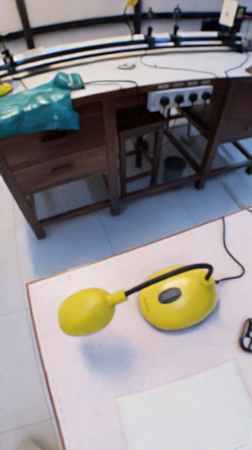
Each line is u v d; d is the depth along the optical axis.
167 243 0.464
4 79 1.023
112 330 0.373
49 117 0.827
